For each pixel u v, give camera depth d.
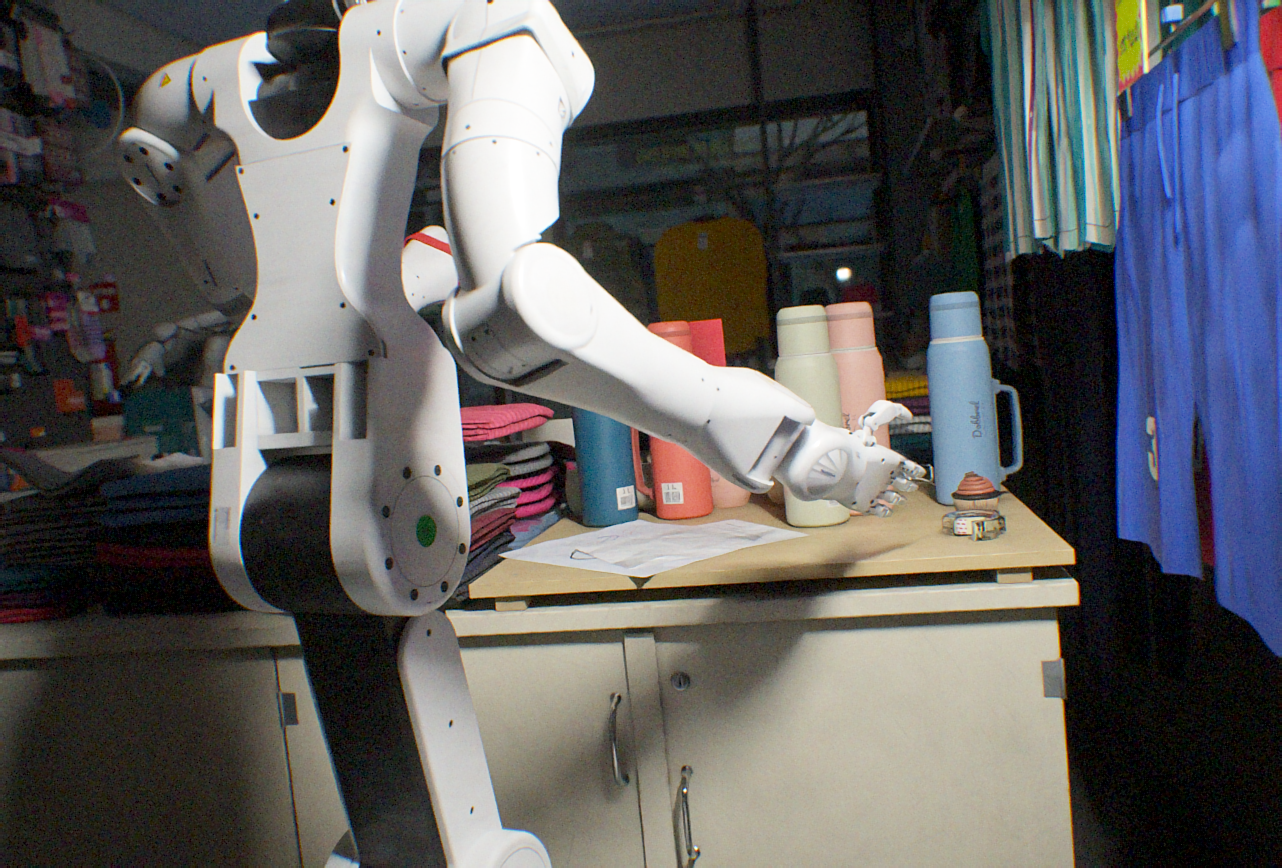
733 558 1.396
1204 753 2.034
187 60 1.079
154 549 1.573
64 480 1.738
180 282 6.338
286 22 1.042
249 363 1.022
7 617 1.624
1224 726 1.909
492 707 1.421
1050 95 1.304
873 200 5.746
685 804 1.348
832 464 1.051
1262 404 0.769
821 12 5.603
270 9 4.884
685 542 1.531
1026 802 1.318
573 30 5.640
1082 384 1.703
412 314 1.037
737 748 1.372
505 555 1.560
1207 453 0.913
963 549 1.317
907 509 1.636
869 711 1.339
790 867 1.375
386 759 1.048
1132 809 2.253
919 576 1.368
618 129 5.932
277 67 1.077
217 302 1.230
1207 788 2.033
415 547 0.979
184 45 5.179
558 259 0.812
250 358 1.022
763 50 5.669
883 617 1.325
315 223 0.989
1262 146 0.730
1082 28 1.271
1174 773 2.243
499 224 0.799
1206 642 1.969
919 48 2.970
